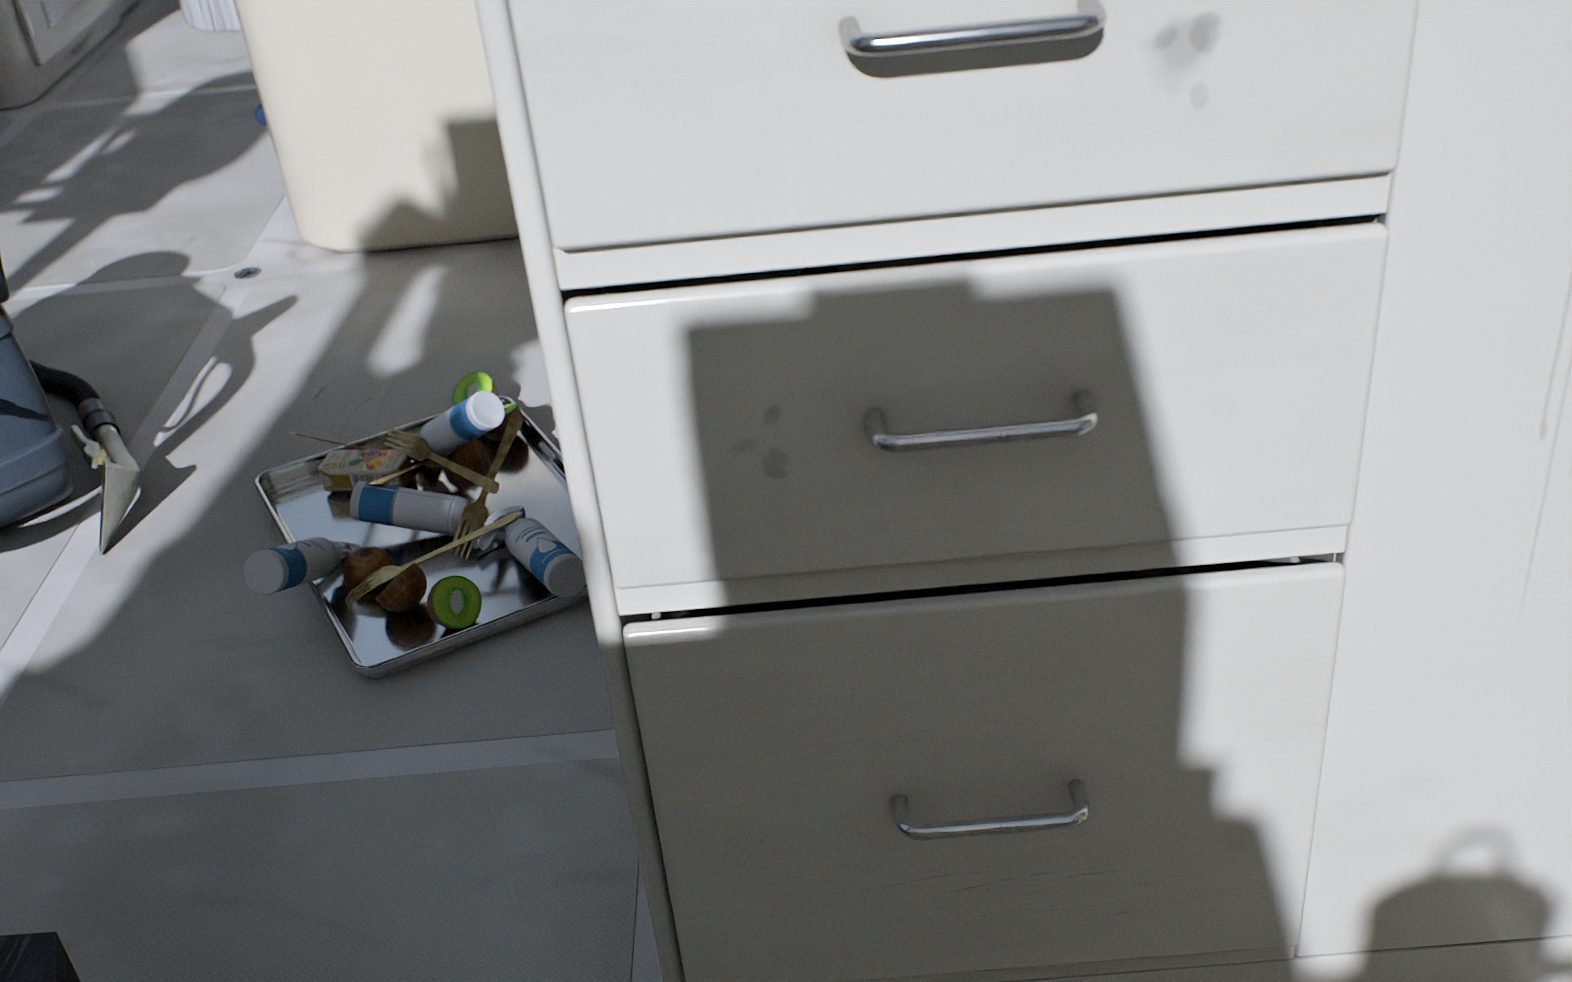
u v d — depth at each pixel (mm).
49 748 1539
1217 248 800
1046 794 998
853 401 842
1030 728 968
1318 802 1026
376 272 2436
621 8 728
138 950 1307
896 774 986
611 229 786
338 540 1804
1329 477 875
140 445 2042
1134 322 820
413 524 1766
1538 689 979
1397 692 977
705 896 1040
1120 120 762
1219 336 826
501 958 1265
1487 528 912
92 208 2787
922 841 1017
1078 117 760
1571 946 1106
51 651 1675
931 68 746
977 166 773
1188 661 942
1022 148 768
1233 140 768
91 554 1832
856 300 810
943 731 968
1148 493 877
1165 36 740
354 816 1419
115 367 2239
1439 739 999
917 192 779
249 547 1810
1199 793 1000
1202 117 762
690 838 1011
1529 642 958
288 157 2440
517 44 737
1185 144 769
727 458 859
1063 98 755
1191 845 1025
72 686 1620
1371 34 742
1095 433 856
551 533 1672
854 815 1004
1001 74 748
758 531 885
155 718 1563
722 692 947
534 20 730
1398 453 884
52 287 2508
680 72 744
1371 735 996
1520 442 882
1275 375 839
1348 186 797
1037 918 1058
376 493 1764
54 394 2185
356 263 2477
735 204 780
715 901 1043
